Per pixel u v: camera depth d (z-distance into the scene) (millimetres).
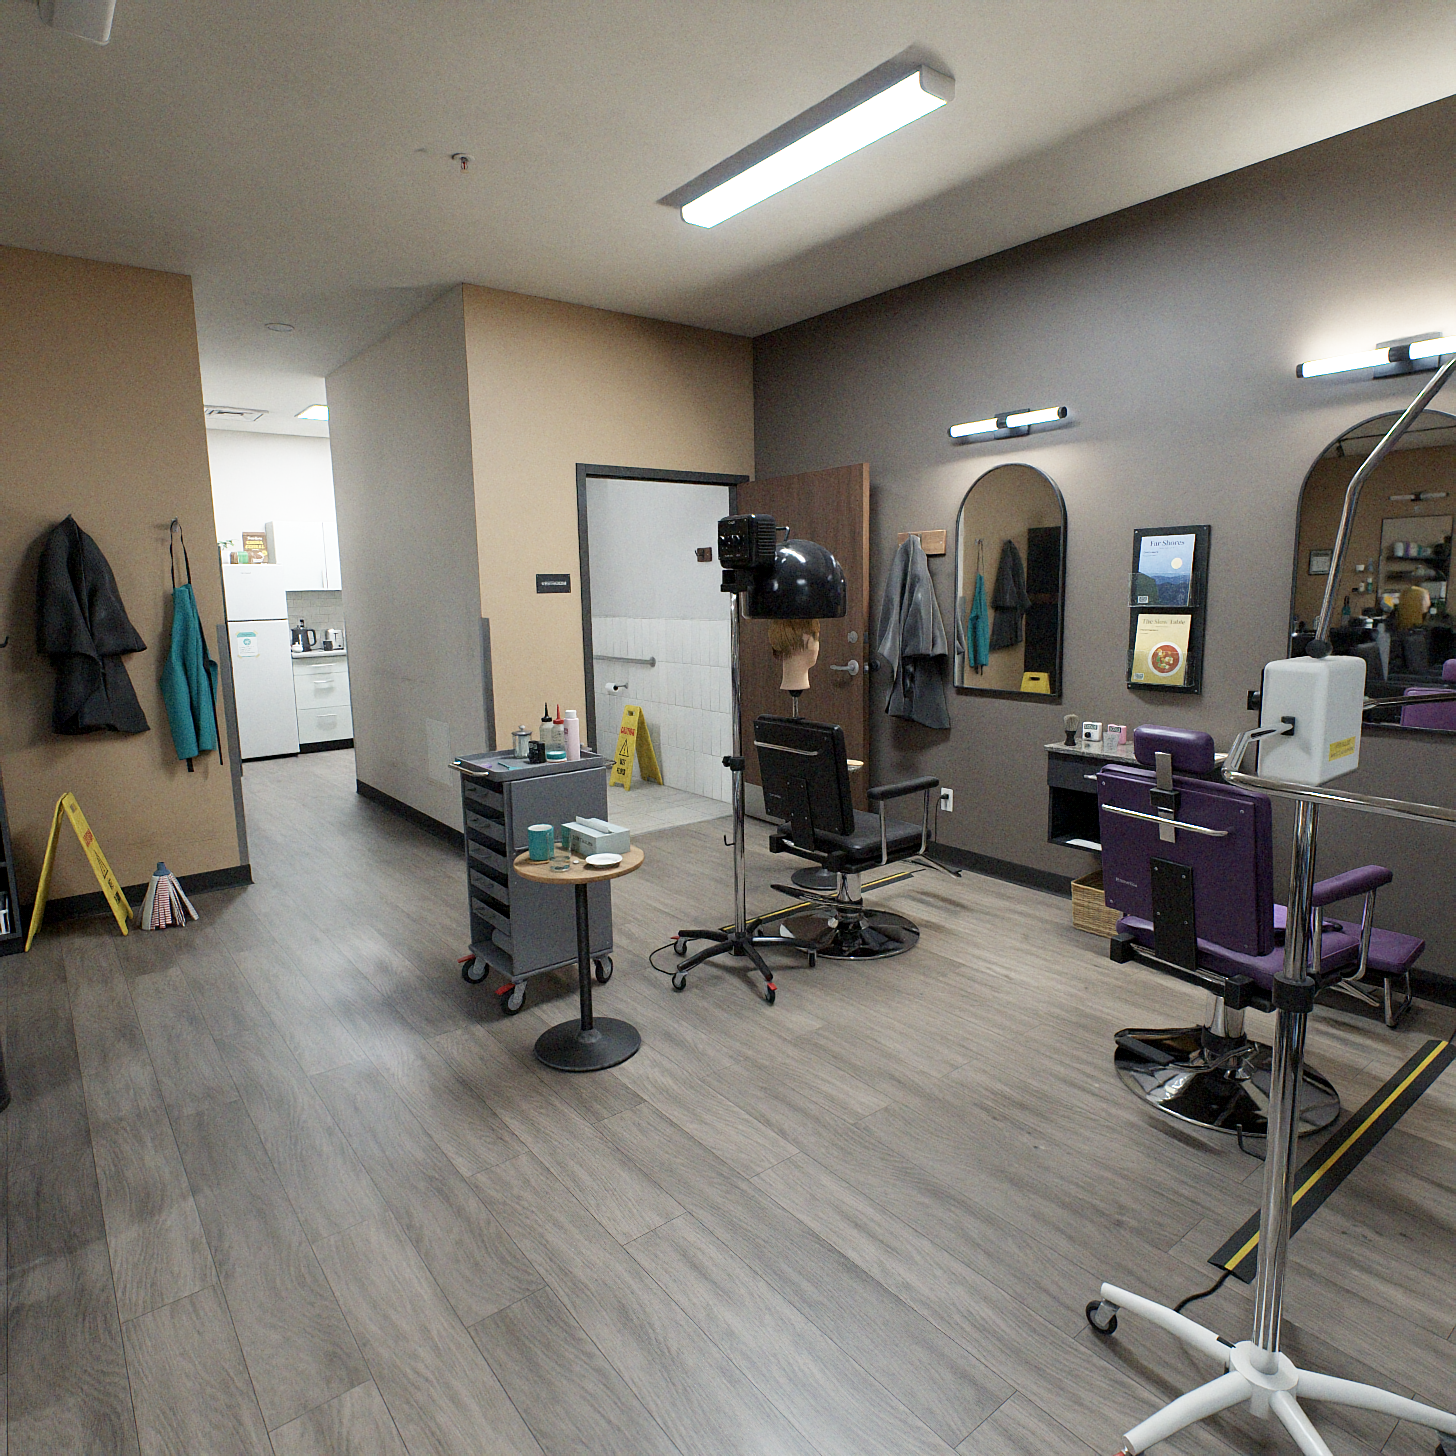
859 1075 2709
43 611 3876
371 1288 1915
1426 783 3052
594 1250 2014
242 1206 2180
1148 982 3290
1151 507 3683
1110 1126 2431
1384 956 2889
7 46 2416
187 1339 1791
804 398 5167
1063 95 2777
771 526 3198
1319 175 3106
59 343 3924
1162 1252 1973
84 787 4145
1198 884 2344
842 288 4571
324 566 8458
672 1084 2680
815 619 3421
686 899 4259
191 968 3579
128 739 4230
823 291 4612
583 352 4789
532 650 4787
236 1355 1751
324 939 3854
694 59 2550
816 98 2769
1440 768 3017
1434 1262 1925
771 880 4508
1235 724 3516
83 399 3996
